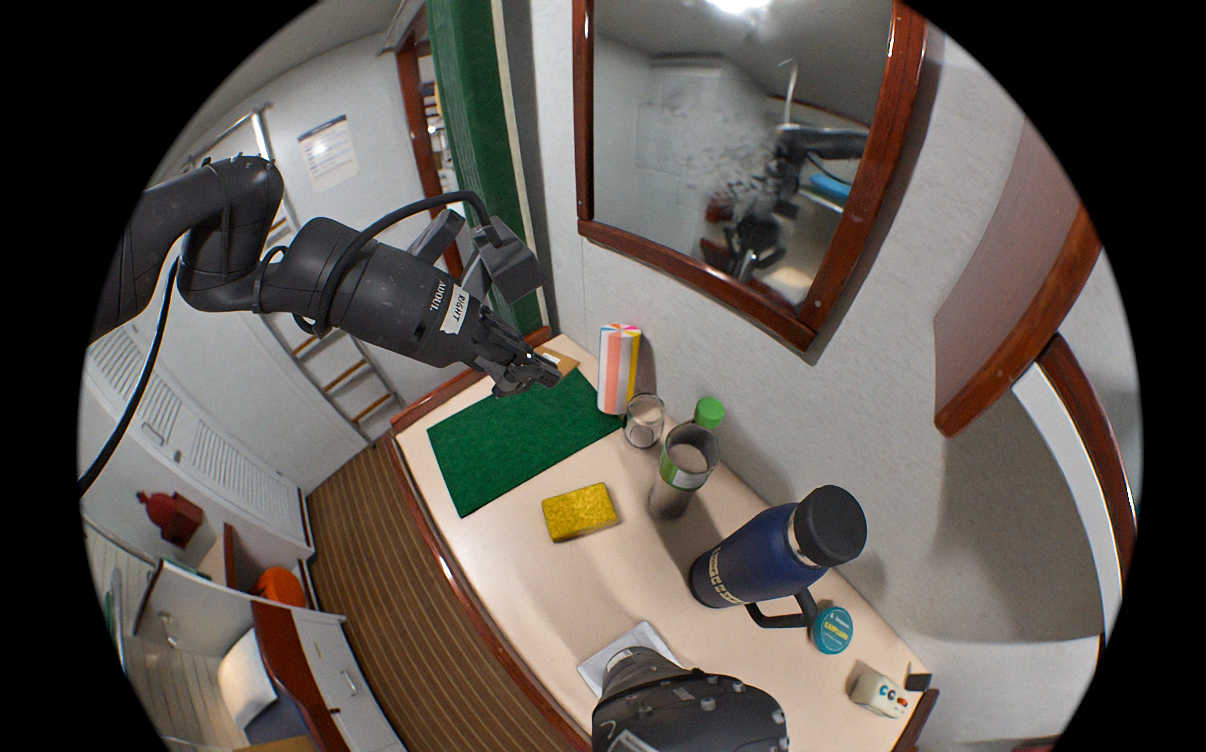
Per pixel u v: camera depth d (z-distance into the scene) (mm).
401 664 956
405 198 854
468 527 454
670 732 79
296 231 550
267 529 812
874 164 104
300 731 372
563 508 454
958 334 90
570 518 446
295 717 395
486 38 140
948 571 221
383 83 366
